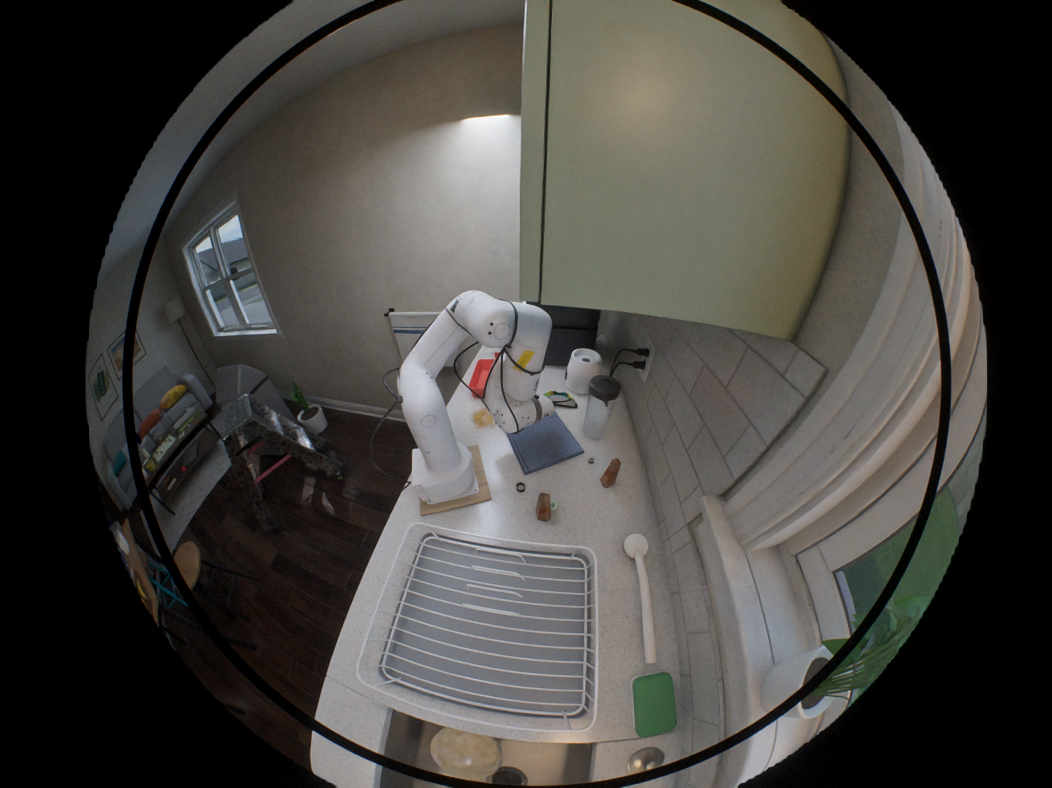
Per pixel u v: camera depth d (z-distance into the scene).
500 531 0.464
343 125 0.665
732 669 0.140
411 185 0.891
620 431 0.713
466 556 0.412
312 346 1.542
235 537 0.813
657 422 0.561
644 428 0.640
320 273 1.174
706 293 0.190
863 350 0.107
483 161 0.827
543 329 0.428
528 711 0.185
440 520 0.472
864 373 0.107
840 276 0.130
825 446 0.144
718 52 0.063
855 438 0.112
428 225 1.012
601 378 0.620
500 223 0.996
